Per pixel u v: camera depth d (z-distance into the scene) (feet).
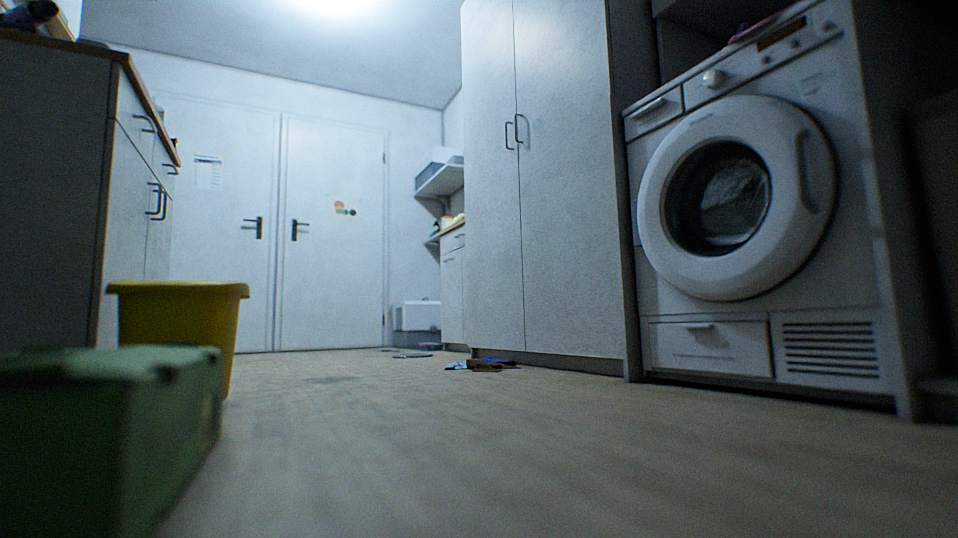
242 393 4.169
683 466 1.781
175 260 11.051
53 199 3.304
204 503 1.516
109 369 1.170
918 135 2.696
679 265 3.748
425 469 1.821
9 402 0.945
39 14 3.920
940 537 1.165
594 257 4.975
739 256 3.281
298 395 3.957
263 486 1.668
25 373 0.961
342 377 5.332
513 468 1.807
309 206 12.625
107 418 1.004
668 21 5.210
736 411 2.820
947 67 3.298
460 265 9.716
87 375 1.003
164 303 3.090
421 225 14.156
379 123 13.972
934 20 3.304
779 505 1.388
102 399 1.005
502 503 1.456
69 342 3.241
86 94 3.473
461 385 4.361
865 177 2.635
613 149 4.553
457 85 13.464
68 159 3.373
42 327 3.186
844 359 2.802
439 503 1.468
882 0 2.938
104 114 3.507
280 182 12.409
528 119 6.348
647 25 5.236
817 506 1.374
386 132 13.980
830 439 2.123
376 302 13.115
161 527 1.337
